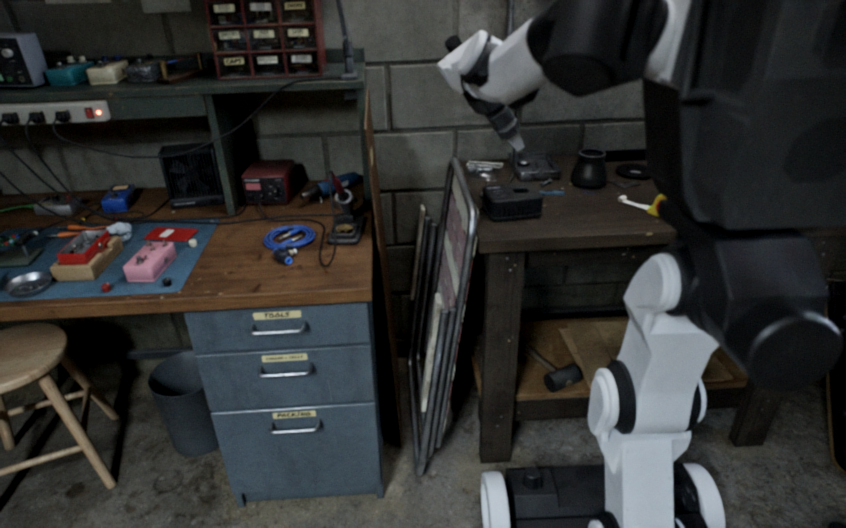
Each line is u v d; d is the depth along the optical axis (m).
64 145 1.729
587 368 1.738
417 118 1.743
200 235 1.479
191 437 1.753
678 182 0.757
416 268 1.942
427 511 1.605
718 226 0.789
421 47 1.643
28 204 1.697
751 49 0.599
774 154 0.631
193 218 1.564
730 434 1.787
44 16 1.552
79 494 1.687
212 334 1.311
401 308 2.082
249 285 1.261
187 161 1.624
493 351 1.533
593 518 1.384
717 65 0.661
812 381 0.705
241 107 1.698
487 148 1.802
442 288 1.838
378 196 1.667
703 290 0.776
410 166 1.816
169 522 1.596
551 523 1.376
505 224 1.402
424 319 2.033
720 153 0.662
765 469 1.697
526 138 1.793
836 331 0.677
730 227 0.694
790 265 0.729
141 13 1.560
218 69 1.451
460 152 1.803
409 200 1.874
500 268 1.407
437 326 1.396
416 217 1.906
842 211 0.683
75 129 1.703
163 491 1.687
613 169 1.705
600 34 0.670
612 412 1.075
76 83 1.476
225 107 1.552
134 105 1.425
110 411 1.921
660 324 0.959
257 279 1.282
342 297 1.244
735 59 0.625
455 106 1.731
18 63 1.406
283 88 1.421
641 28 0.696
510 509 1.458
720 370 1.725
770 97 0.588
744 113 0.612
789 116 0.602
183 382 1.873
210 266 1.340
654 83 0.766
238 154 1.660
